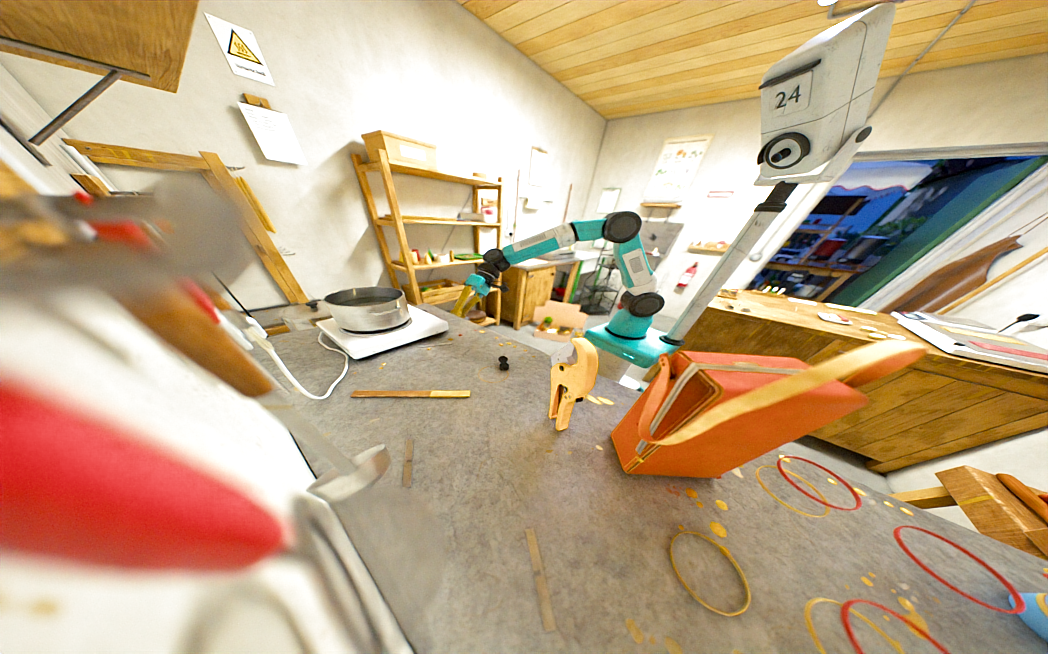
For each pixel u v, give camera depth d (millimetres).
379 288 757
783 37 1302
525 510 343
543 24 1331
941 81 1464
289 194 1163
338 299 699
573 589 273
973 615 275
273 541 60
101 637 70
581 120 2259
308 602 155
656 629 250
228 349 131
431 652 228
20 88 634
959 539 346
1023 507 591
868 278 2432
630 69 1665
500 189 1679
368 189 1341
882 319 1304
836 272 3223
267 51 923
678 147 2292
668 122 2251
